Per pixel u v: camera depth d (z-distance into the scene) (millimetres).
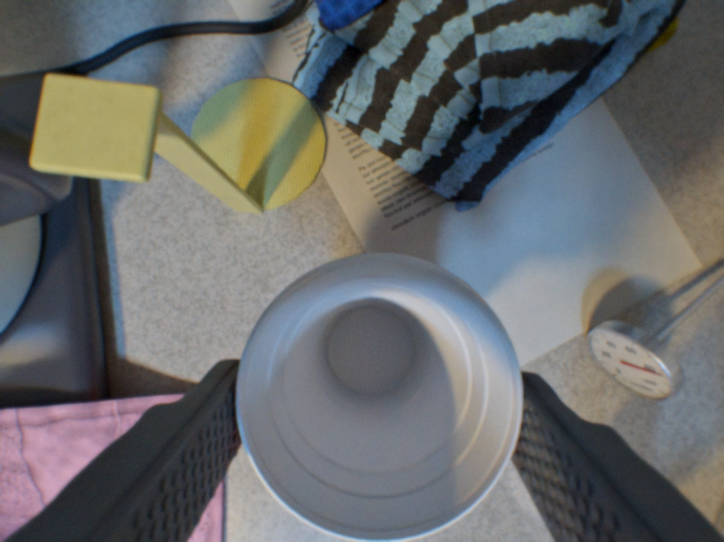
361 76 203
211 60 232
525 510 214
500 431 115
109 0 235
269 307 112
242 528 213
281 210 226
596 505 75
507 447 111
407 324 215
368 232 225
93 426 194
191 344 220
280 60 232
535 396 110
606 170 228
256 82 227
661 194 227
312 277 115
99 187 226
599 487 75
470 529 213
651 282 223
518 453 114
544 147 229
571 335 221
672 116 231
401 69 198
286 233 225
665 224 226
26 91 209
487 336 120
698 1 236
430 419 158
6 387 197
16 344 199
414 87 202
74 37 233
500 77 172
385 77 202
